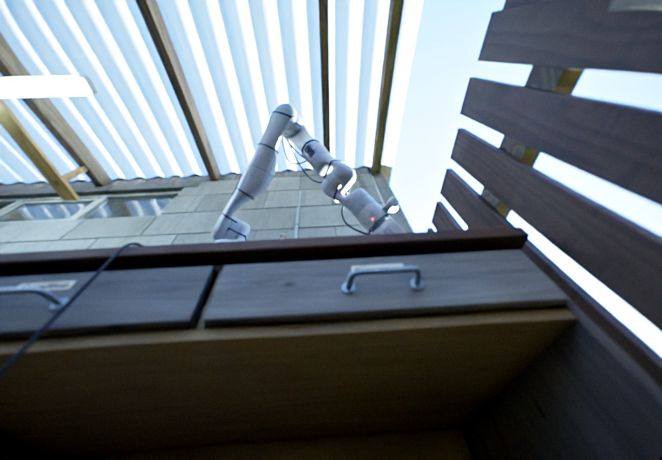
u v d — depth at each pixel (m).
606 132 0.367
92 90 1.391
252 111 1.872
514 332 0.371
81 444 0.598
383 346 0.377
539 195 0.480
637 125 0.332
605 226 0.373
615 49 0.353
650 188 0.322
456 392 0.514
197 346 0.352
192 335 0.348
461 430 0.688
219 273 0.443
